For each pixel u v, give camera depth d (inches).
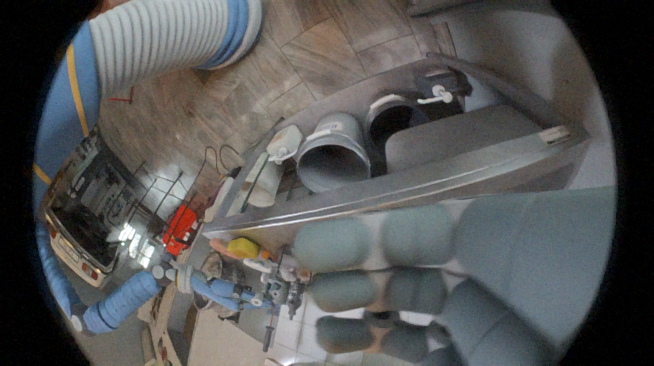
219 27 14.83
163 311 51.30
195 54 15.78
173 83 31.43
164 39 8.05
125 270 105.98
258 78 32.74
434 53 20.16
